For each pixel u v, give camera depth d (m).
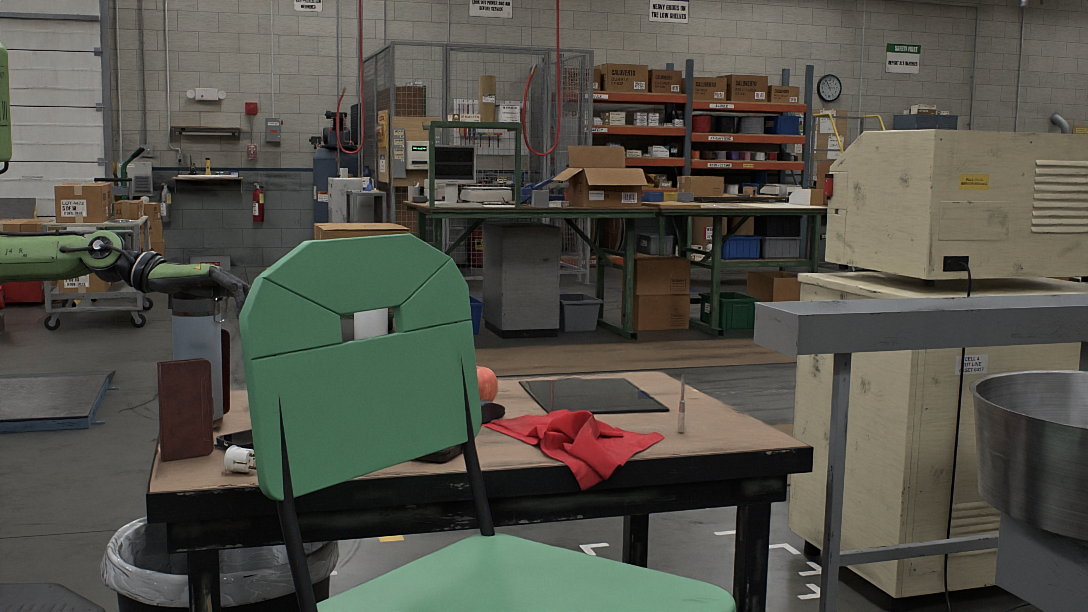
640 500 1.742
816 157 13.058
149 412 4.907
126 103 10.757
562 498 1.702
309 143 11.330
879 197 2.884
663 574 1.375
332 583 2.979
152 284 1.614
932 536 2.781
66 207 7.067
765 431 1.873
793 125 12.249
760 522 1.816
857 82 13.096
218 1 10.874
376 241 1.377
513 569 1.385
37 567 3.045
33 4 10.318
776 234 10.416
